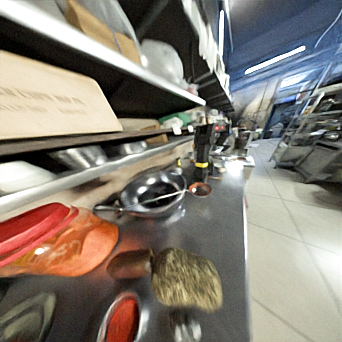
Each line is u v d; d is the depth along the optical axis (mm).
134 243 315
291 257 655
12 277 279
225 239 284
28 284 258
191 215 382
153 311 187
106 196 535
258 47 1931
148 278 232
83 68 186
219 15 1391
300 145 1535
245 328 158
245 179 942
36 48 138
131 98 358
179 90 370
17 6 101
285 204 1045
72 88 146
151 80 256
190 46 487
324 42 1987
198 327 157
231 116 4489
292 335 425
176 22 380
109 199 553
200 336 157
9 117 110
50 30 119
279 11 1475
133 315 178
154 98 395
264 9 1413
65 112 145
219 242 279
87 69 190
